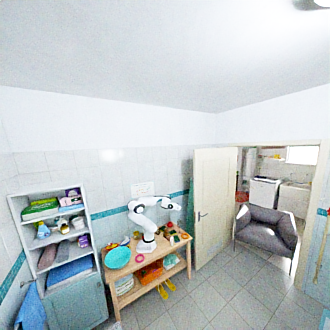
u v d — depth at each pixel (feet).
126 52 2.189
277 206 10.419
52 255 3.527
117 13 1.549
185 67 2.682
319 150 4.081
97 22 1.648
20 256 2.873
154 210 5.812
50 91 3.506
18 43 1.916
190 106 5.414
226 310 4.527
